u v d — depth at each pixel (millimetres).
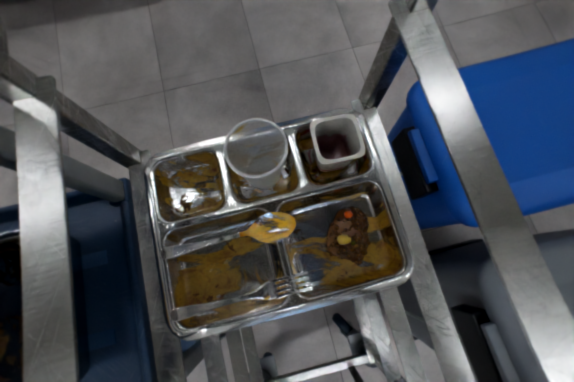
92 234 590
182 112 1228
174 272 366
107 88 1261
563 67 522
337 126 379
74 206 604
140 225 376
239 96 1241
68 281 201
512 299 193
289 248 374
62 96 267
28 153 224
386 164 390
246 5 1352
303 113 1218
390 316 498
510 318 434
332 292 347
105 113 1233
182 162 403
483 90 514
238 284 379
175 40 1313
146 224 376
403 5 250
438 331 340
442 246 1081
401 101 1224
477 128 223
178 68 1279
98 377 528
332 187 377
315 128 364
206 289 378
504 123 499
